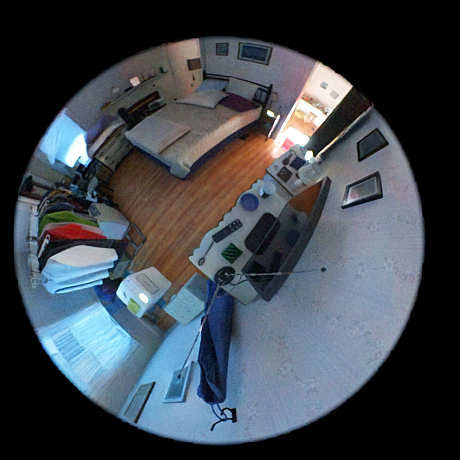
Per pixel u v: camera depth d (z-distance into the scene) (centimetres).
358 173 30.1
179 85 110.0
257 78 59.1
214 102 100.5
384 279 8.0
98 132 74.8
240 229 58.4
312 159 96.4
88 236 68.5
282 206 58.7
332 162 71.3
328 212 48.8
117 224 140.6
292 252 24.7
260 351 28.5
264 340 31.9
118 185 175.5
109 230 130.1
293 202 43.2
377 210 15.9
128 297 99.6
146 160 176.3
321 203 24.5
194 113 109.3
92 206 103.1
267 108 111.0
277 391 10.6
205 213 173.3
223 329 43.1
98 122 60.7
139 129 103.7
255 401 10.4
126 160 177.0
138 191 174.7
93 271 68.7
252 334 39.3
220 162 175.4
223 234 56.4
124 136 128.7
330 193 55.2
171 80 84.2
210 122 108.5
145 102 106.4
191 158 125.0
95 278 73.8
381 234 12.9
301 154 96.4
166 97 124.5
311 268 39.6
